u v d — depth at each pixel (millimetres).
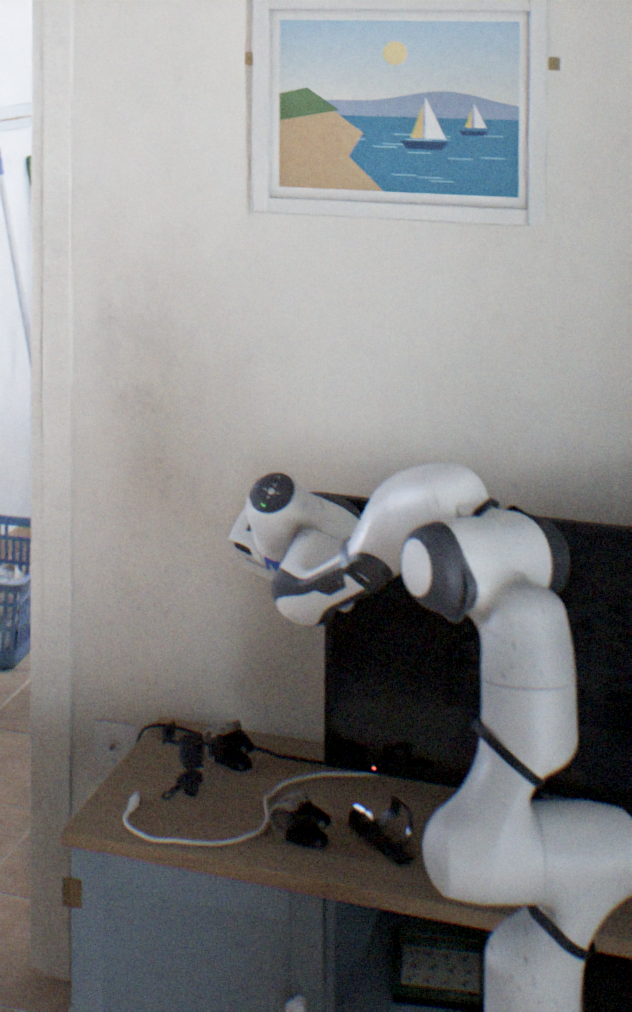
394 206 2750
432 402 2756
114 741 2957
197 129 2891
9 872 3372
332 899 2405
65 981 2999
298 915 2402
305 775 2688
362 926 2570
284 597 2314
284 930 2417
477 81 2710
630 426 2646
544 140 2663
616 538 2438
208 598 2901
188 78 2895
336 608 2279
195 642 2911
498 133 2699
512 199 2694
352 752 2584
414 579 1992
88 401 2974
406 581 2012
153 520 2935
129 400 2946
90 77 2960
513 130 2691
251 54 2851
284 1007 2419
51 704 2998
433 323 2753
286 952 2416
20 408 5342
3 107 5159
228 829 2526
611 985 2490
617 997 2460
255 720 2876
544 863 1869
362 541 2193
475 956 2540
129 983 2504
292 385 2840
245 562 2579
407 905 2338
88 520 2978
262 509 2367
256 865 2421
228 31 2868
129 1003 2505
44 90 2979
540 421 2695
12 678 4331
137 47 2927
